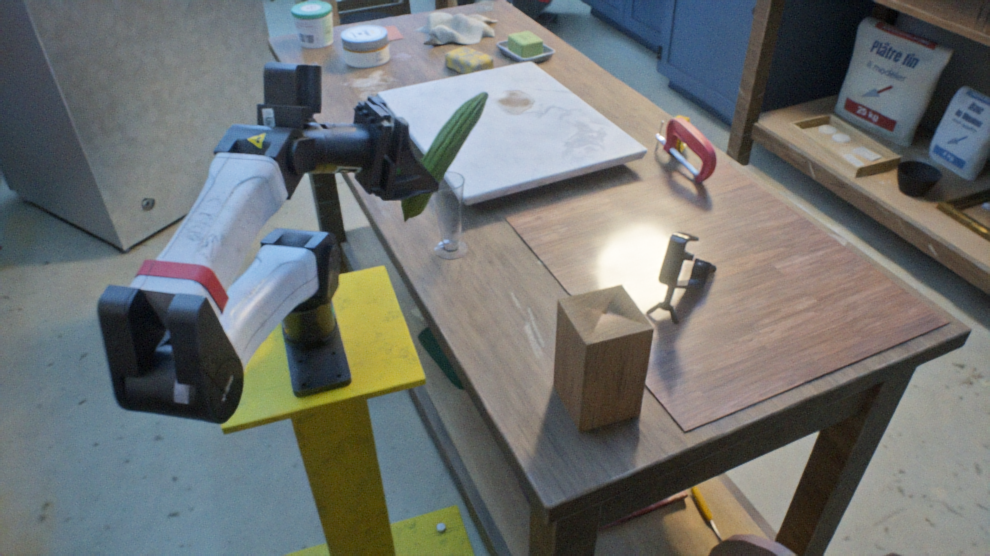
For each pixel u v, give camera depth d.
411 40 1.801
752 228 1.163
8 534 1.596
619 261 1.099
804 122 2.615
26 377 1.965
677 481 0.958
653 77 3.438
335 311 0.978
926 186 2.240
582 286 1.054
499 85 1.493
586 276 1.072
